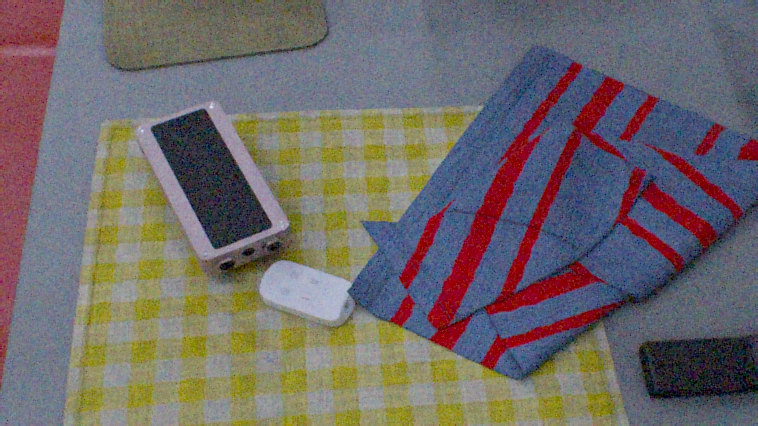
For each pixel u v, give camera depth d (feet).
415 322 1.830
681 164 2.009
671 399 1.752
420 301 1.848
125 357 1.781
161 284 1.877
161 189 1.914
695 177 1.992
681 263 1.887
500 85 2.215
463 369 1.780
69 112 2.144
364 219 1.979
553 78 2.221
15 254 4.655
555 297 1.851
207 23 2.308
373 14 2.349
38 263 1.904
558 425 1.716
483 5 2.376
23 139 5.090
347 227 1.966
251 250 1.830
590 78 2.224
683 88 2.221
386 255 1.910
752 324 1.849
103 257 1.912
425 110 2.160
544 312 1.826
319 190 2.021
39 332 1.812
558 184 1.968
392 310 1.843
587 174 2.005
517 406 1.737
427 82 2.216
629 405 1.744
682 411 1.738
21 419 1.706
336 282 1.844
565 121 2.045
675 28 2.342
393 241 1.931
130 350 1.790
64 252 1.921
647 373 1.747
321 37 2.285
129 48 2.253
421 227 1.938
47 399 1.730
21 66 5.412
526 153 2.010
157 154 1.896
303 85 2.204
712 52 2.295
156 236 1.944
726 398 1.755
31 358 1.779
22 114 5.196
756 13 2.382
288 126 2.125
